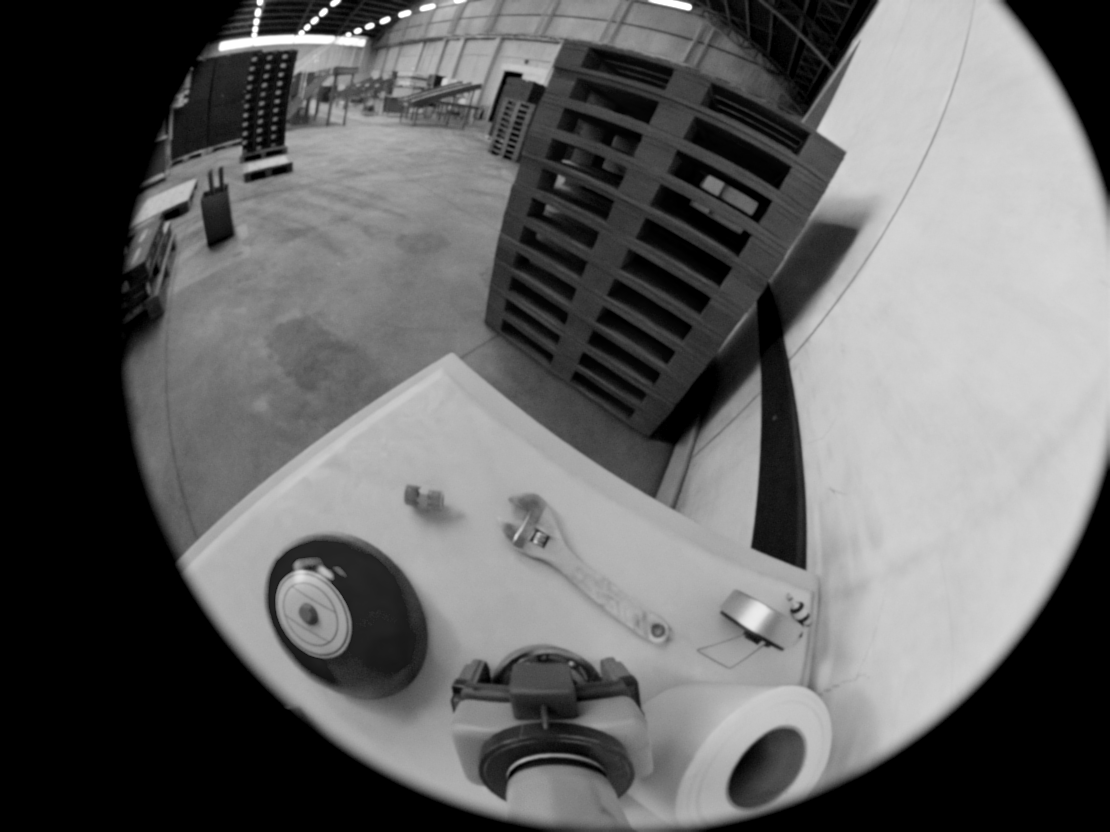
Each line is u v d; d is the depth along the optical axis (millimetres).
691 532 290
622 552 247
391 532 167
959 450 191
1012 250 169
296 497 129
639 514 290
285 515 110
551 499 267
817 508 402
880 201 710
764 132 1019
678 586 231
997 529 81
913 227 485
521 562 204
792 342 979
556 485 282
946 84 328
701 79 764
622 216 1108
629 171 1015
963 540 116
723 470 893
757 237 936
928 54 406
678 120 870
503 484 257
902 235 529
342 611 69
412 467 223
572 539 241
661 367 1310
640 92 866
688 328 1420
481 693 64
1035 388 100
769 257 948
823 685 121
